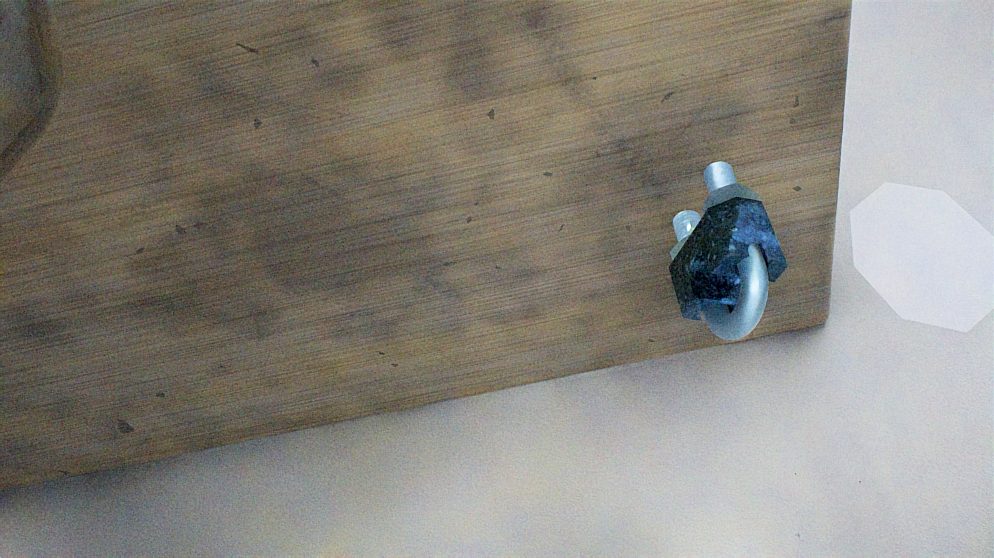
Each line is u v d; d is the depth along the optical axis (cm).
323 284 27.3
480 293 28.2
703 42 21.8
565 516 29.3
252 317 28.2
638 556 27.9
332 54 21.2
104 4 19.7
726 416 30.2
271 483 32.7
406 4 20.3
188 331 28.4
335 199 24.7
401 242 26.2
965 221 32.8
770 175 25.4
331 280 27.2
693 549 27.7
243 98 21.9
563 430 31.3
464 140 23.5
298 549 30.7
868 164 35.6
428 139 23.4
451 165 24.1
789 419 29.6
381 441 32.7
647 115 23.4
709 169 24.7
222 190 24.1
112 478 34.5
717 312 23.6
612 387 31.9
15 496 35.0
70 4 19.6
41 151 22.6
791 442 29.1
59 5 19.6
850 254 33.1
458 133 23.3
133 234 25.0
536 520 29.4
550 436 31.2
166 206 24.3
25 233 24.6
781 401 30.1
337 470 32.4
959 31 39.1
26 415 31.1
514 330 29.8
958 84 37.1
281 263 26.4
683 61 22.2
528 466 30.7
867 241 33.2
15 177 23.1
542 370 31.7
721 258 22.4
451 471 31.3
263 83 21.6
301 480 32.4
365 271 27.0
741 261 22.6
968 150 34.9
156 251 25.6
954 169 34.5
